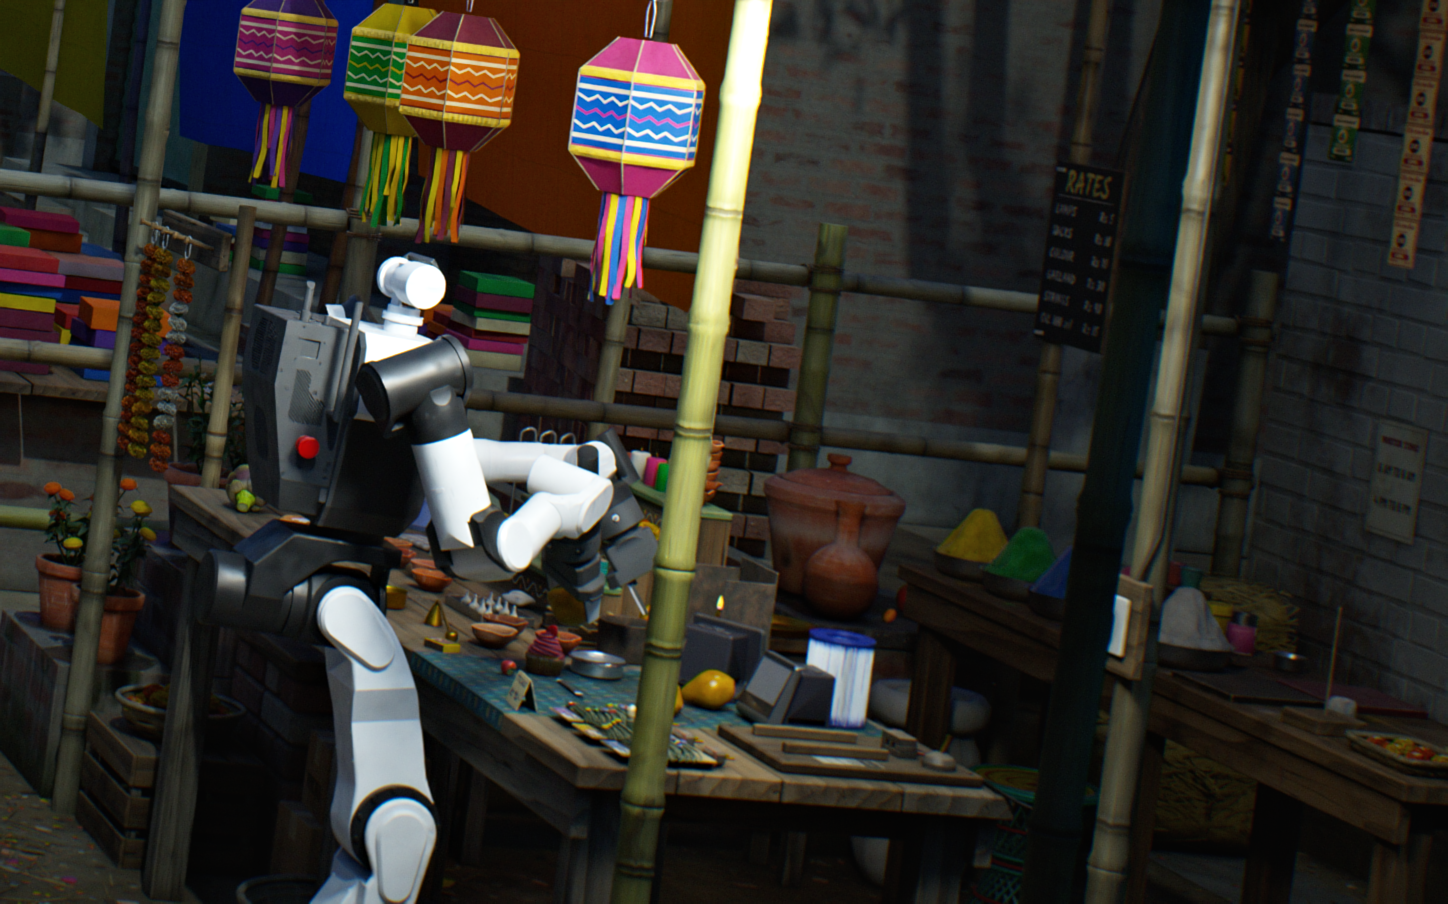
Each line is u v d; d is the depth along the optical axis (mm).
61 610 8606
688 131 5441
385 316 5640
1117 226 8374
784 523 9020
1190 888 8878
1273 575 9799
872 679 8703
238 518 7181
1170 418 5401
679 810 5449
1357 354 9558
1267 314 9813
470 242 9292
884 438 9622
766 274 9509
